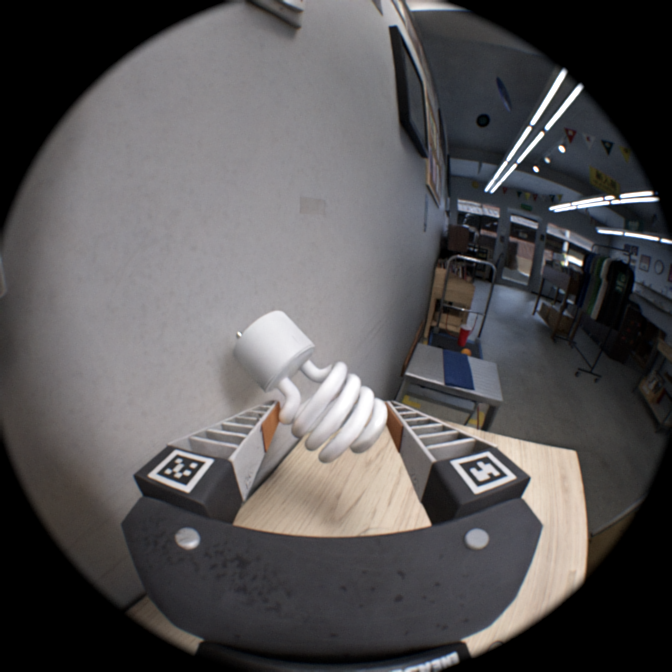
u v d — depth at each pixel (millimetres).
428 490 59
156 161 60
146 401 92
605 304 915
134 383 84
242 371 164
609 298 860
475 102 991
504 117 1018
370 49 139
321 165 176
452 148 2364
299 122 128
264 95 88
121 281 69
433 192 892
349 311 326
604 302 918
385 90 230
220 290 129
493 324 2340
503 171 2071
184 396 118
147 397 93
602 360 1422
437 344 1582
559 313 1835
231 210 116
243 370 165
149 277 83
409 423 100
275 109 103
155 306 91
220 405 149
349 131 192
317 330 256
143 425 90
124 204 56
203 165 85
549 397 1138
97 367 63
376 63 171
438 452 71
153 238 78
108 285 63
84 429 52
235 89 68
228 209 114
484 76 548
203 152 80
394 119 300
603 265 863
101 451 60
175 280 98
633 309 943
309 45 76
